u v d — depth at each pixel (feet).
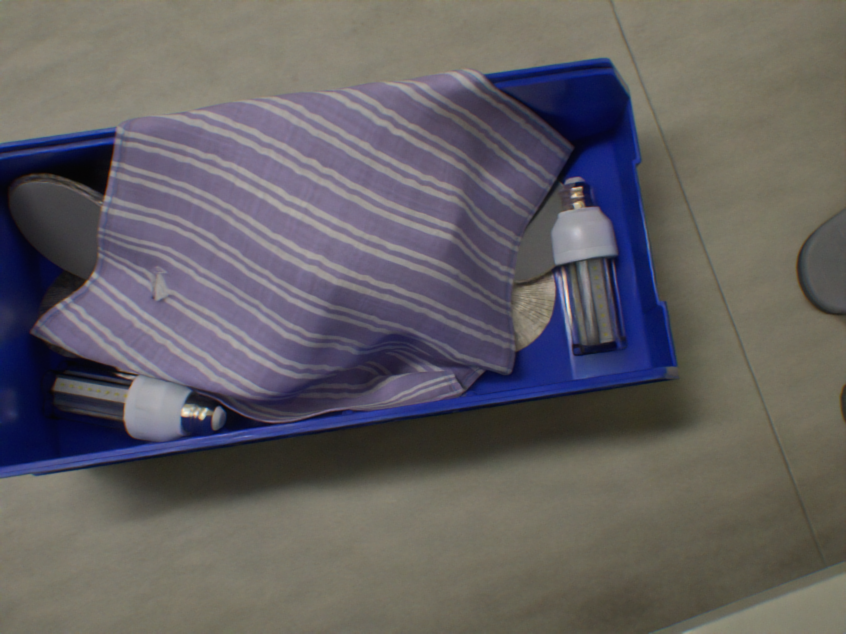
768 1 3.125
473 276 2.769
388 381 2.912
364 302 2.552
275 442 2.987
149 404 2.621
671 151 3.079
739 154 3.081
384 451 2.989
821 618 2.540
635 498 2.985
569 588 2.960
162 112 3.071
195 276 2.631
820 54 3.112
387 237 2.540
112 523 2.961
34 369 2.730
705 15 3.119
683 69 3.102
